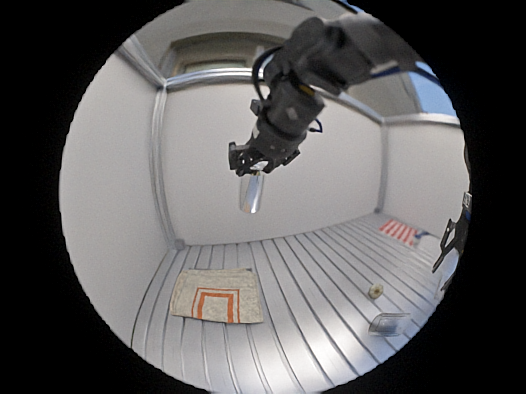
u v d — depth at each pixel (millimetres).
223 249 484
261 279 337
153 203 369
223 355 90
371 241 443
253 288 284
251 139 185
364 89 697
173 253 409
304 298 265
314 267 371
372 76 57
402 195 542
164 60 327
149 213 335
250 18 300
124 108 141
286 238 566
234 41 436
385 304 137
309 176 546
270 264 413
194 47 389
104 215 120
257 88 117
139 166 282
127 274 144
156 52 227
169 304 188
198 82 340
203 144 418
